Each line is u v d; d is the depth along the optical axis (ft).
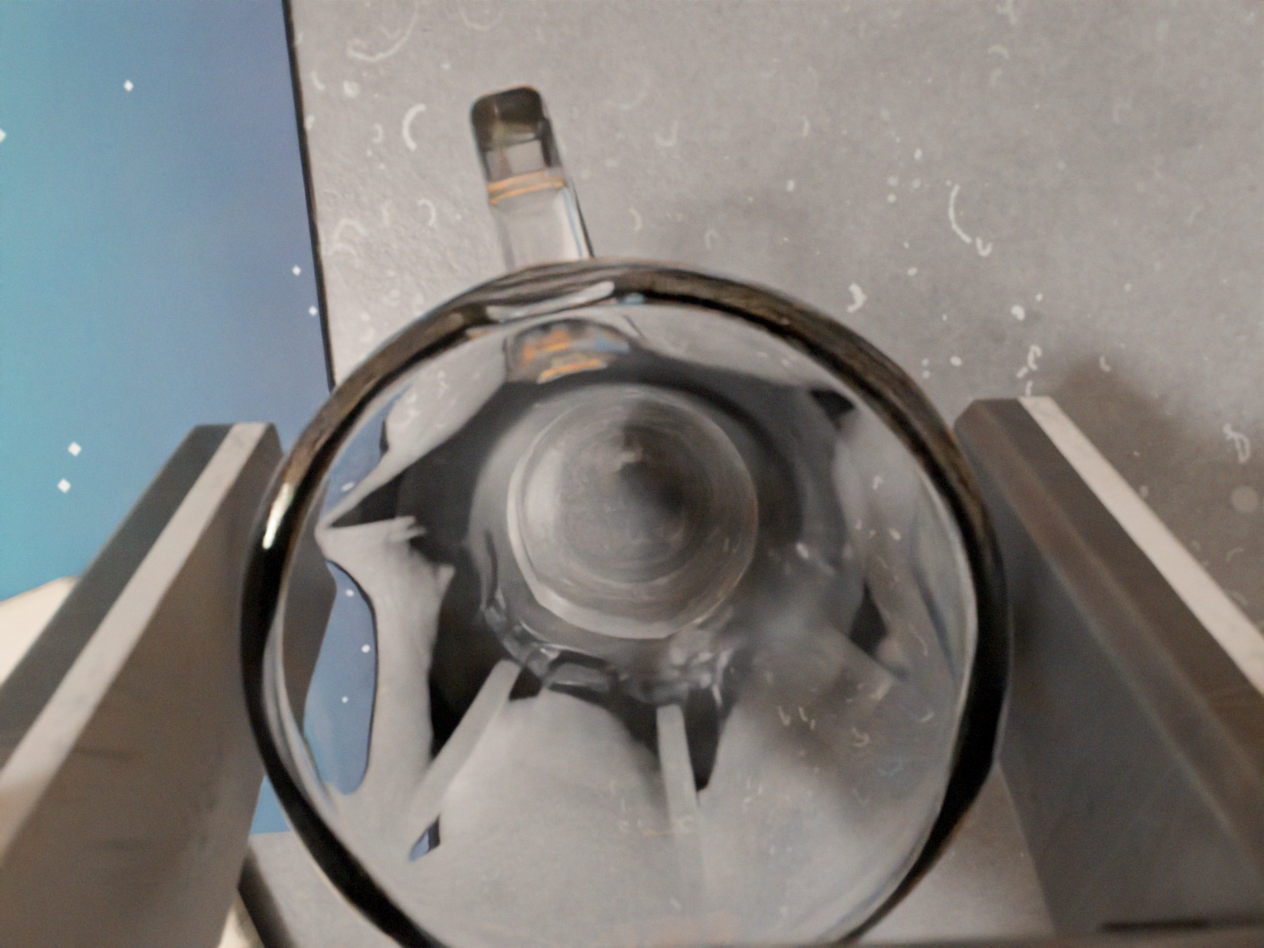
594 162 0.588
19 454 0.601
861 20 0.579
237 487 0.279
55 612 0.228
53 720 0.198
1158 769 0.200
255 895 0.638
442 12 0.580
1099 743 0.224
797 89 0.583
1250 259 0.592
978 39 0.579
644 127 0.586
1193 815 0.189
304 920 0.640
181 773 0.239
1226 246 0.591
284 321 0.591
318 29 0.582
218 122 0.579
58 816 0.187
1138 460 0.605
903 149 0.586
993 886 0.634
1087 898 0.233
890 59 0.581
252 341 0.593
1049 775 0.251
